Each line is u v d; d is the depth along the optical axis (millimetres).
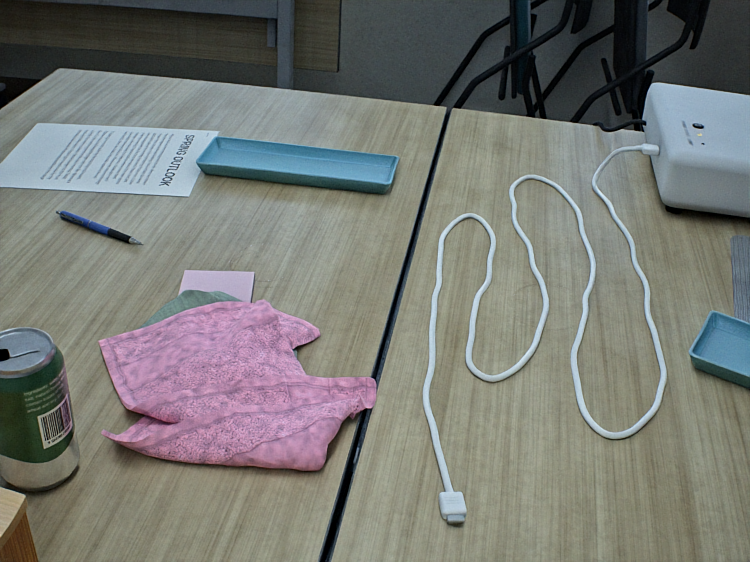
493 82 3029
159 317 881
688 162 1115
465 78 3039
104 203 1106
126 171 1185
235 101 1425
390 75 3078
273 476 722
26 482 672
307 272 993
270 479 719
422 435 775
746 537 687
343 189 1169
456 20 2942
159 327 865
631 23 2343
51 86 1451
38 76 3298
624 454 766
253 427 731
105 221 1067
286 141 1298
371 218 1109
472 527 687
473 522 691
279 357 819
